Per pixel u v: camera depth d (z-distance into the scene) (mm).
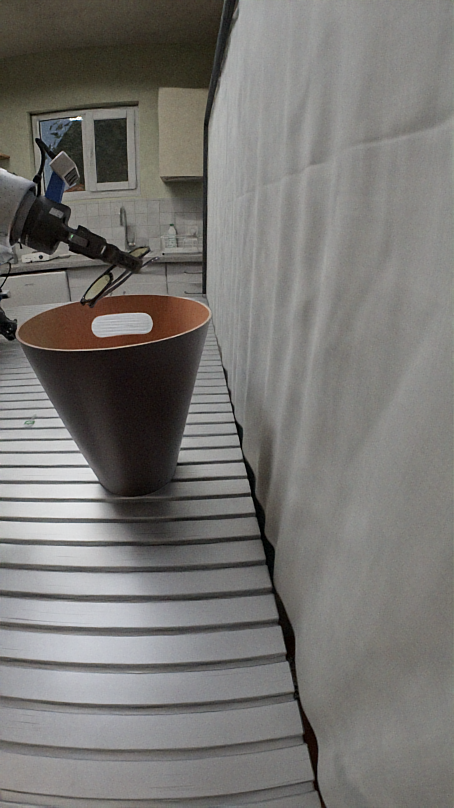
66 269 2078
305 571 284
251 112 403
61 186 373
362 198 155
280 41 255
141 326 1242
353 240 170
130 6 1303
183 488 517
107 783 189
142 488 487
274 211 348
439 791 80
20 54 1631
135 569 394
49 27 1390
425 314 123
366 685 155
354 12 120
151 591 362
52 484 520
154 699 257
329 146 195
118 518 459
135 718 240
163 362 353
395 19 98
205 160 1346
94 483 526
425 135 105
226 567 408
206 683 274
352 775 145
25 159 2058
